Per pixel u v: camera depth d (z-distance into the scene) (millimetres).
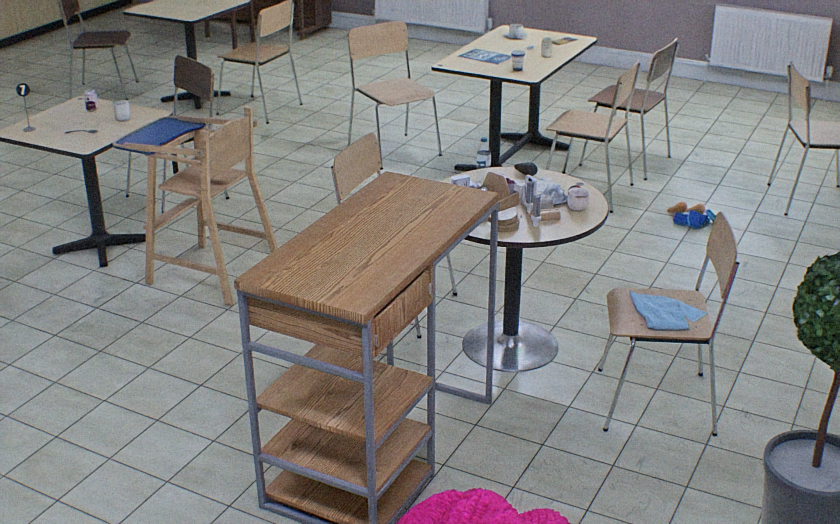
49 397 4563
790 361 4797
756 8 8118
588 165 6917
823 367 4747
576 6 8839
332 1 9954
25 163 7017
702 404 4504
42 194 6547
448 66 6393
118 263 5703
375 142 5158
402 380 3844
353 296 3367
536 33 7065
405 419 3998
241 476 4091
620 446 4250
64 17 7854
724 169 6856
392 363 4689
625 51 8787
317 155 7092
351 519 3774
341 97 8170
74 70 8909
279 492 3907
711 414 4438
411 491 3926
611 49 8839
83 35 8240
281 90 8337
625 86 6058
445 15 9361
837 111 7898
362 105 7998
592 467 4132
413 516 3216
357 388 3799
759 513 3867
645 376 4704
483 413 4464
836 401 4505
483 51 6669
